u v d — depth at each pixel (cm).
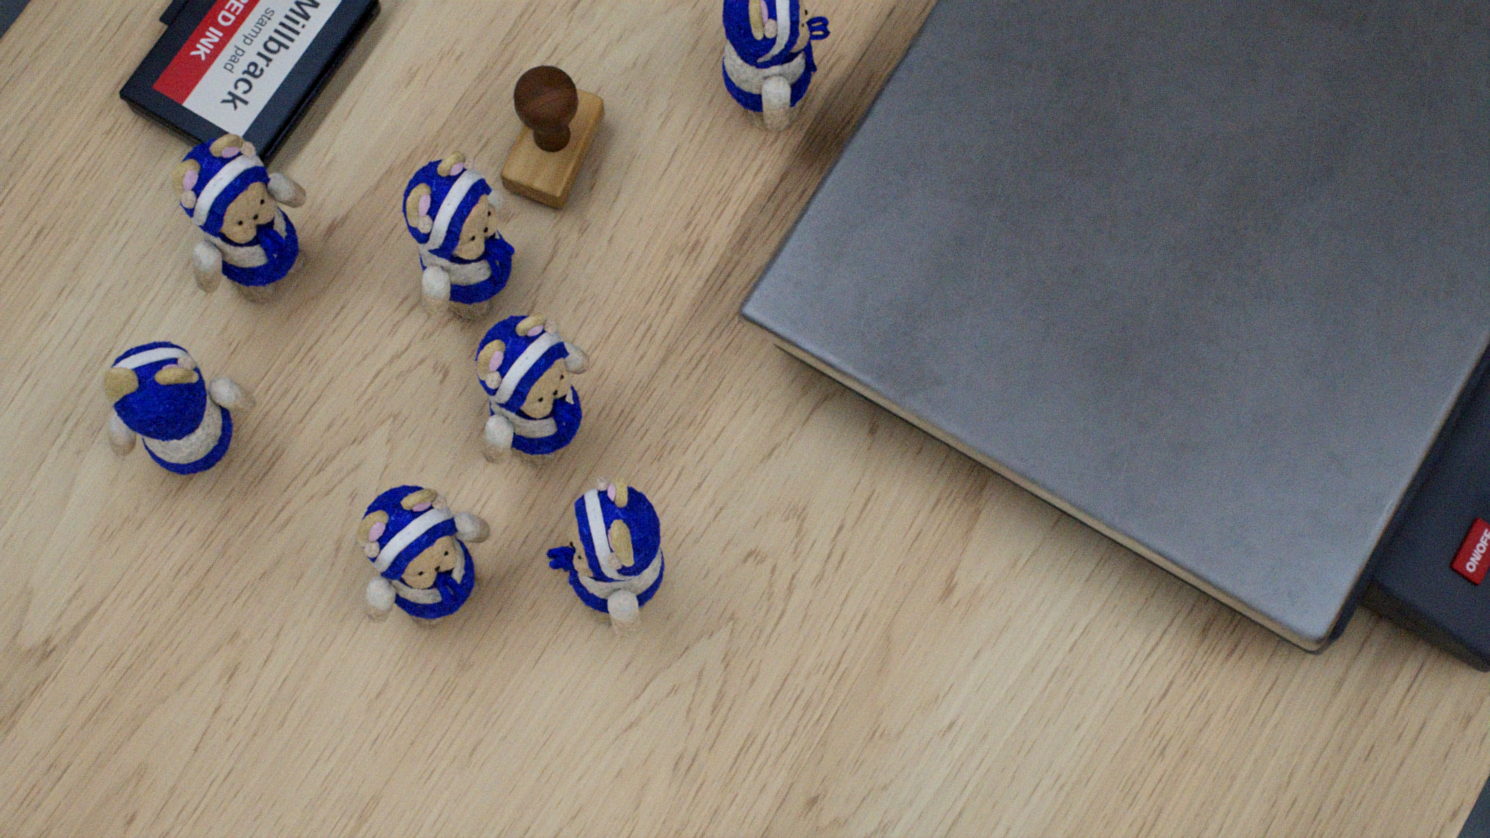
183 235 102.1
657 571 93.5
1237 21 99.0
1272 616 91.6
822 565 98.1
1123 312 95.1
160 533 98.1
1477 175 97.1
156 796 94.9
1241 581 91.9
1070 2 99.2
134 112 103.4
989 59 98.4
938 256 95.8
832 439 99.7
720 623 97.3
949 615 97.5
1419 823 95.2
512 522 98.5
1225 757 95.9
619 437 99.6
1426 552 94.5
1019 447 93.4
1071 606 97.7
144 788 95.0
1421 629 95.4
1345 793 95.5
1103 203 96.5
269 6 103.5
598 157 103.4
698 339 101.0
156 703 96.0
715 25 105.4
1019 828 94.9
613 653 96.9
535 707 96.2
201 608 97.2
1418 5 99.3
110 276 101.5
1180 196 96.6
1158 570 98.2
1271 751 96.0
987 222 96.2
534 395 91.4
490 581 97.7
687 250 102.2
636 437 99.6
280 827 94.6
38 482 98.7
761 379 100.4
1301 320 95.1
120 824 94.6
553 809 94.9
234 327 100.9
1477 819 185.5
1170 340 94.8
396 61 104.7
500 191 102.9
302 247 102.0
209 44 102.9
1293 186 96.8
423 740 95.7
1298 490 93.0
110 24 105.0
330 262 101.8
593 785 95.2
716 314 101.3
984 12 99.0
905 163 97.0
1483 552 94.8
